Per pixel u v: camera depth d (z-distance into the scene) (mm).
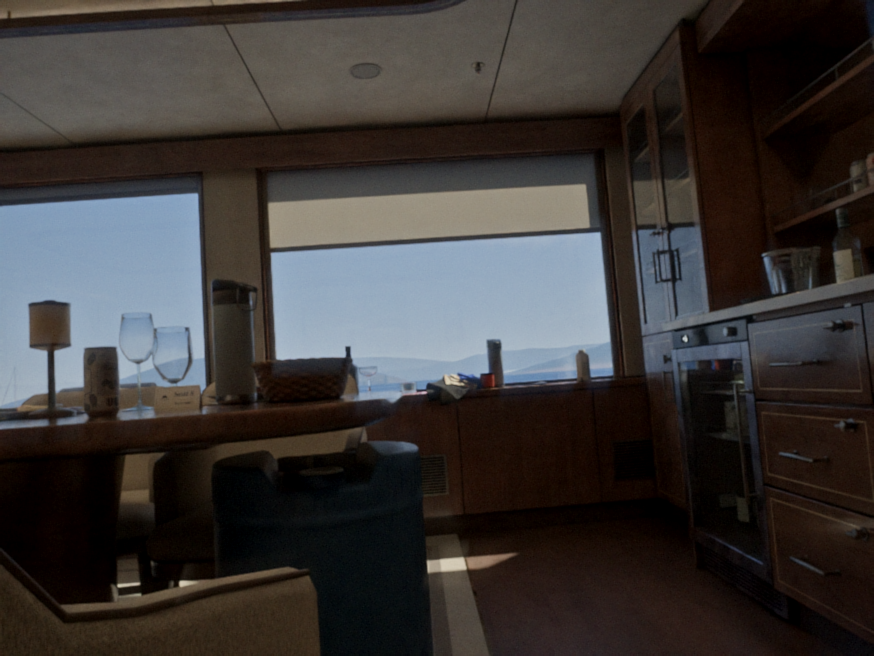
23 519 1161
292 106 3209
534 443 3269
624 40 2784
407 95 3181
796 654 1657
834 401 1515
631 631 1892
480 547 2957
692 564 2473
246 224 3512
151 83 2857
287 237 3582
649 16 2601
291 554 948
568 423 3283
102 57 2605
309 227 3592
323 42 2628
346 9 2284
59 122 3175
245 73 2836
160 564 1448
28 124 3167
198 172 3538
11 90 2811
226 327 1302
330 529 957
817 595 1627
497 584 2415
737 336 1967
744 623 1882
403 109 3343
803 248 2225
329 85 3013
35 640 317
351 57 2768
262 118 3323
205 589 434
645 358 3275
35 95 2876
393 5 2284
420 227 3616
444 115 3458
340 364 1180
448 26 2577
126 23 2260
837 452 1516
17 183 3494
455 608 2194
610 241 3595
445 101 3283
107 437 774
